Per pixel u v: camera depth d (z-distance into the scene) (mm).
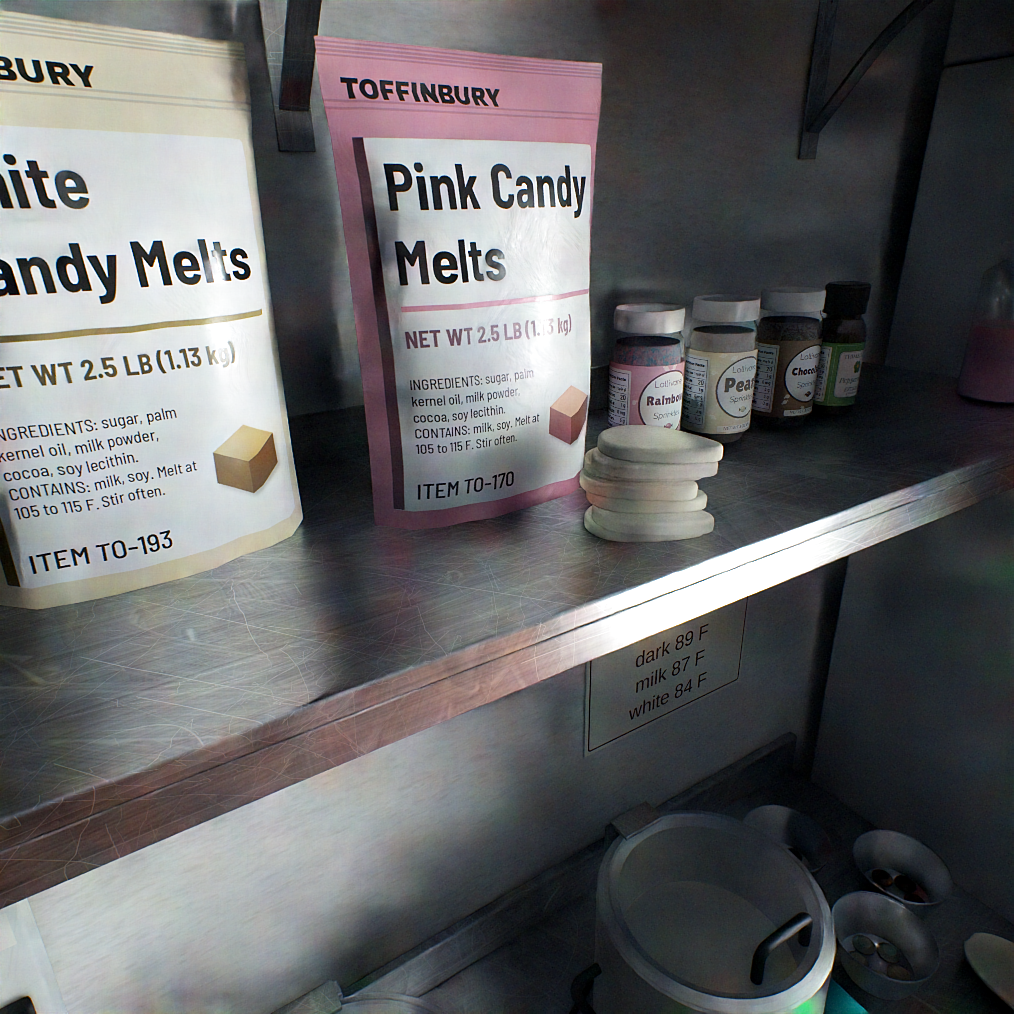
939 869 888
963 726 882
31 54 312
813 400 646
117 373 336
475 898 818
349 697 293
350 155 364
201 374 357
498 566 389
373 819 698
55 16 396
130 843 262
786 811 964
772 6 649
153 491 357
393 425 412
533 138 402
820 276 800
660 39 598
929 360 818
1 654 322
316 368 530
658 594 378
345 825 682
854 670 992
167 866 594
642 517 406
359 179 367
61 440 330
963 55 729
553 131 412
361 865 709
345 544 418
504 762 773
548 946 845
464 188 381
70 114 315
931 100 805
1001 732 846
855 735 1015
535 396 430
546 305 420
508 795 794
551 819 848
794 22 668
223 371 364
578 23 556
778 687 1033
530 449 442
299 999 591
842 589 1043
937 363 811
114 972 599
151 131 332
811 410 606
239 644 325
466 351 401
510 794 795
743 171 692
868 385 744
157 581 377
